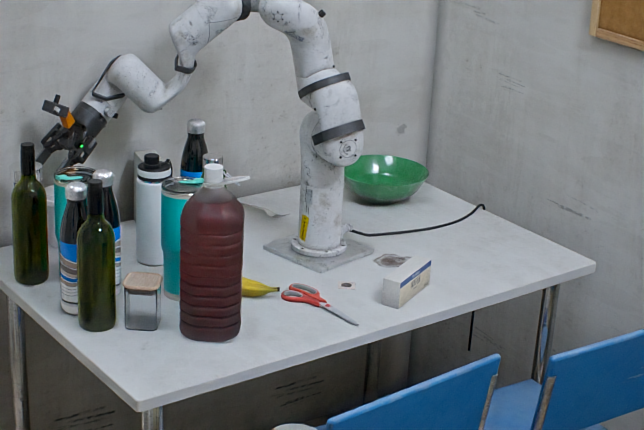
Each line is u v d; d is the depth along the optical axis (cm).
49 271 266.7
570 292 316.8
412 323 255.1
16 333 276.8
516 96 319.8
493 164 331.3
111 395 312.2
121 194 295.1
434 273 276.7
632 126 290.7
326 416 360.7
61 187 250.9
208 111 302.6
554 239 318.1
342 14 317.9
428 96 345.4
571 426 235.4
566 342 321.0
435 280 273.2
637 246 296.1
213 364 232.6
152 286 240.7
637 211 294.1
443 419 219.4
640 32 281.7
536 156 318.0
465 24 329.9
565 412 232.0
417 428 215.3
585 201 307.1
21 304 254.4
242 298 259.7
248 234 291.9
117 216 250.7
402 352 372.8
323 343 242.9
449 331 358.0
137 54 285.4
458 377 216.4
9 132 271.9
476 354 350.4
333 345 243.3
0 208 276.5
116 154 290.7
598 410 237.9
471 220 307.7
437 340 363.1
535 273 279.5
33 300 253.2
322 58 263.5
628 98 290.1
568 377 227.1
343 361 358.8
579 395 231.8
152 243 269.9
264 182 320.2
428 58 340.8
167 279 256.1
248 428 344.6
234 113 307.5
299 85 267.0
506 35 318.6
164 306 254.2
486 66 326.6
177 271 254.2
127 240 284.8
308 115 274.1
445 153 345.8
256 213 304.5
